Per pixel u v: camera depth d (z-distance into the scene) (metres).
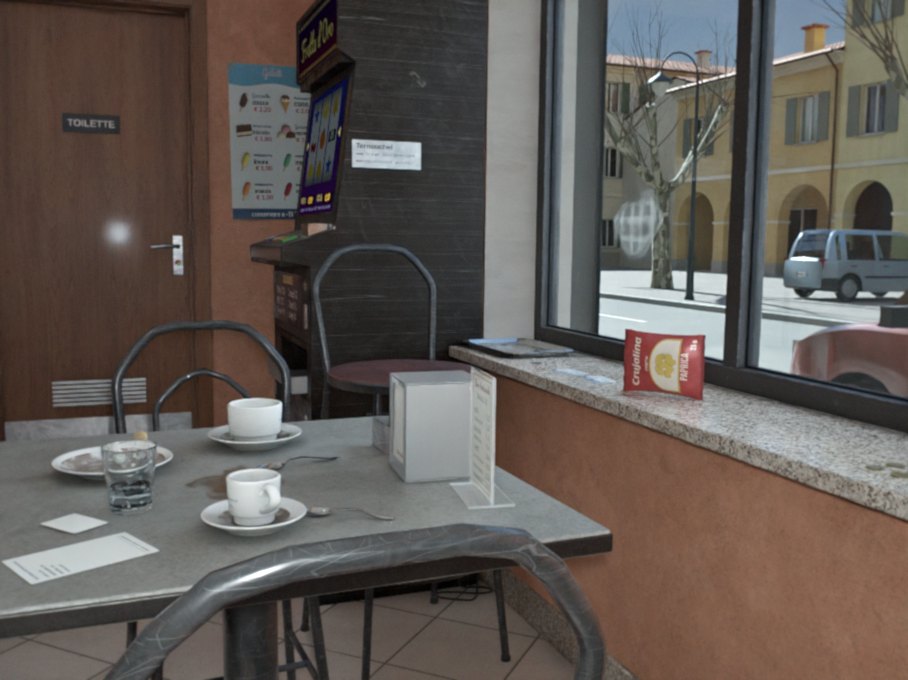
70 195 3.831
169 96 3.932
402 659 2.215
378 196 2.457
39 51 3.722
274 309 2.957
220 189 3.954
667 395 1.793
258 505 0.952
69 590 0.796
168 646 0.470
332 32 2.443
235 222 3.994
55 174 3.799
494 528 0.548
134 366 4.008
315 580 0.856
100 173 3.865
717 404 1.699
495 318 2.705
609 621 2.043
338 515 1.027
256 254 2.797
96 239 3.889
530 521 1.013
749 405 1.692
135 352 1.753
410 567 0.893
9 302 3.790
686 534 1.752
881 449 1.337
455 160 2.527
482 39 2.516
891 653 1.282
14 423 3.850
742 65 1.802
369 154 2.434
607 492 2.035
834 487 1.197
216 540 0.936
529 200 2.702
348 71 2.462
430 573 0.903
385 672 2.146
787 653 1.489
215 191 3.947
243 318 4.055
